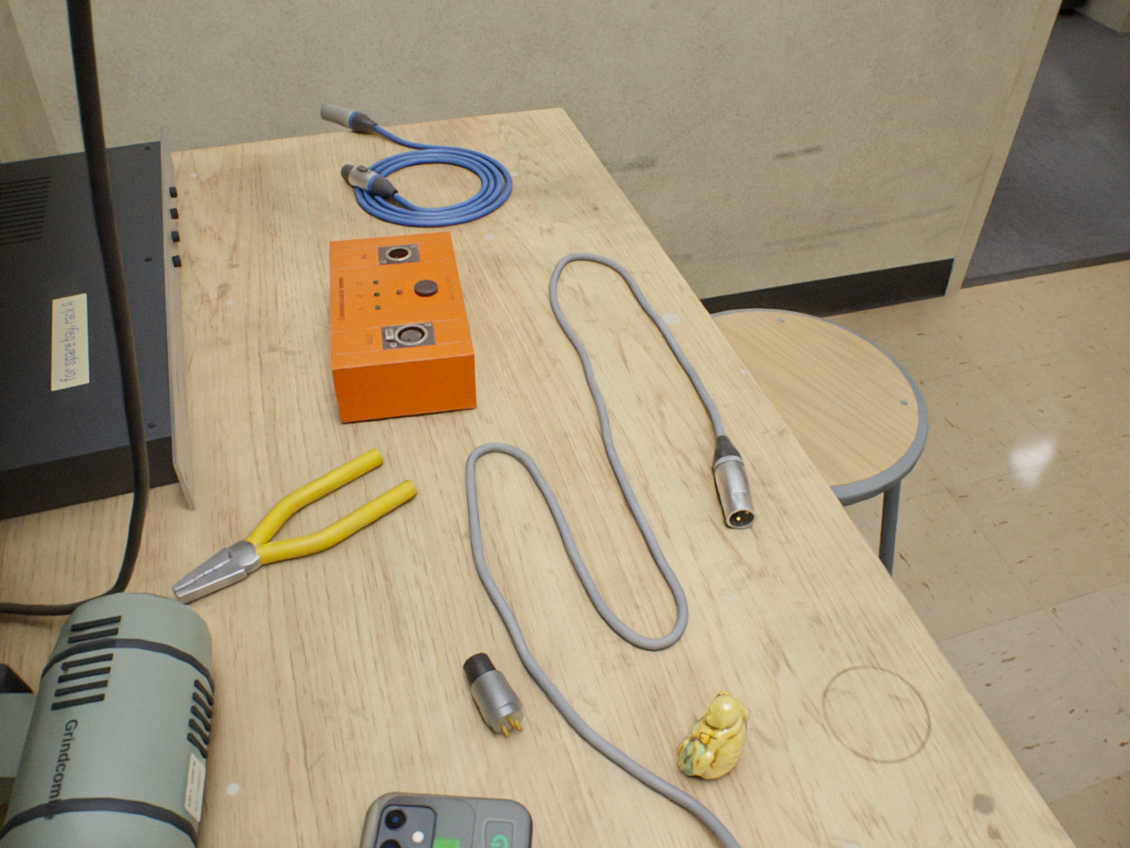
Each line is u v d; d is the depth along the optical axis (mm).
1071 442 1948
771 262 2097
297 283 771
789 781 463
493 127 1002
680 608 534
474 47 1561
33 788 369
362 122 968
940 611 1609
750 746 477
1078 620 1601
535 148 968
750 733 482
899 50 1829
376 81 1547
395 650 513
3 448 558
